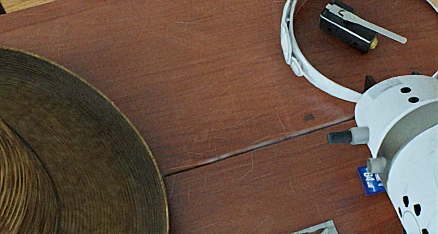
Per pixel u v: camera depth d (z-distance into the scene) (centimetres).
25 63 53.1
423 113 37.4
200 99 53.4
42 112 51.1
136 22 56.5
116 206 48.4
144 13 56.9
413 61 55.0
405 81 42.2
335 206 49.6
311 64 54.8
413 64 54.9
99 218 46.8
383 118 40.3
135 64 54.8
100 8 57.1
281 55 55.2
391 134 38.2
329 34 56.1
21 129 48.4
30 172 40.2
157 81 54.1
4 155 39.3
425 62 54.9
